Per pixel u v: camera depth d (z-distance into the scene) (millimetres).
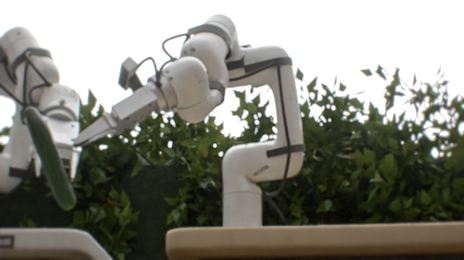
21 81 2240
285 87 2250
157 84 2038
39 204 2720
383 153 2750
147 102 2030
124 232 2599
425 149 2678
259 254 1641
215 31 2204
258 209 2266
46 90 2183
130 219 2572
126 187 2717
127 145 2775
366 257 1650
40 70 2219
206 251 1642
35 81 2220
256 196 2270
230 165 2287
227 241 1640
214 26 2211
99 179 2630
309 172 2641
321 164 2646
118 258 2544
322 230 1634
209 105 2102
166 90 2048
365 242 1623
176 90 2056
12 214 2717
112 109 2017
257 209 2263
